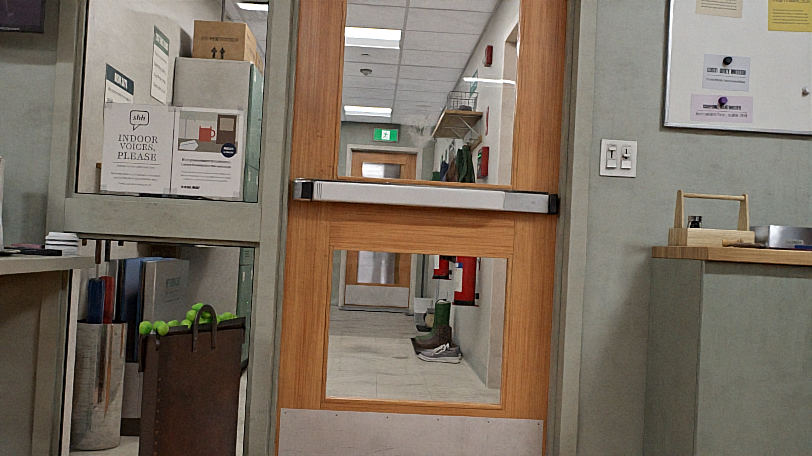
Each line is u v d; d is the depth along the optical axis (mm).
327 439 2705
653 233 2645
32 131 2576
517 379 2734
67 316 2589
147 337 2185
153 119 2616
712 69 2646
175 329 2223
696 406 2219
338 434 2706
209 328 2350
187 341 2265
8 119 2574
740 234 2446
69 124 2569
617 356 2632
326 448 2704
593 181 2641
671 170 2651
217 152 2621
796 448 2218
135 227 2570
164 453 2197
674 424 2366
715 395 2212
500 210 2686
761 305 2222
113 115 2611
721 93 2646
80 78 2595
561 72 2762
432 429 2719
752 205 2659
